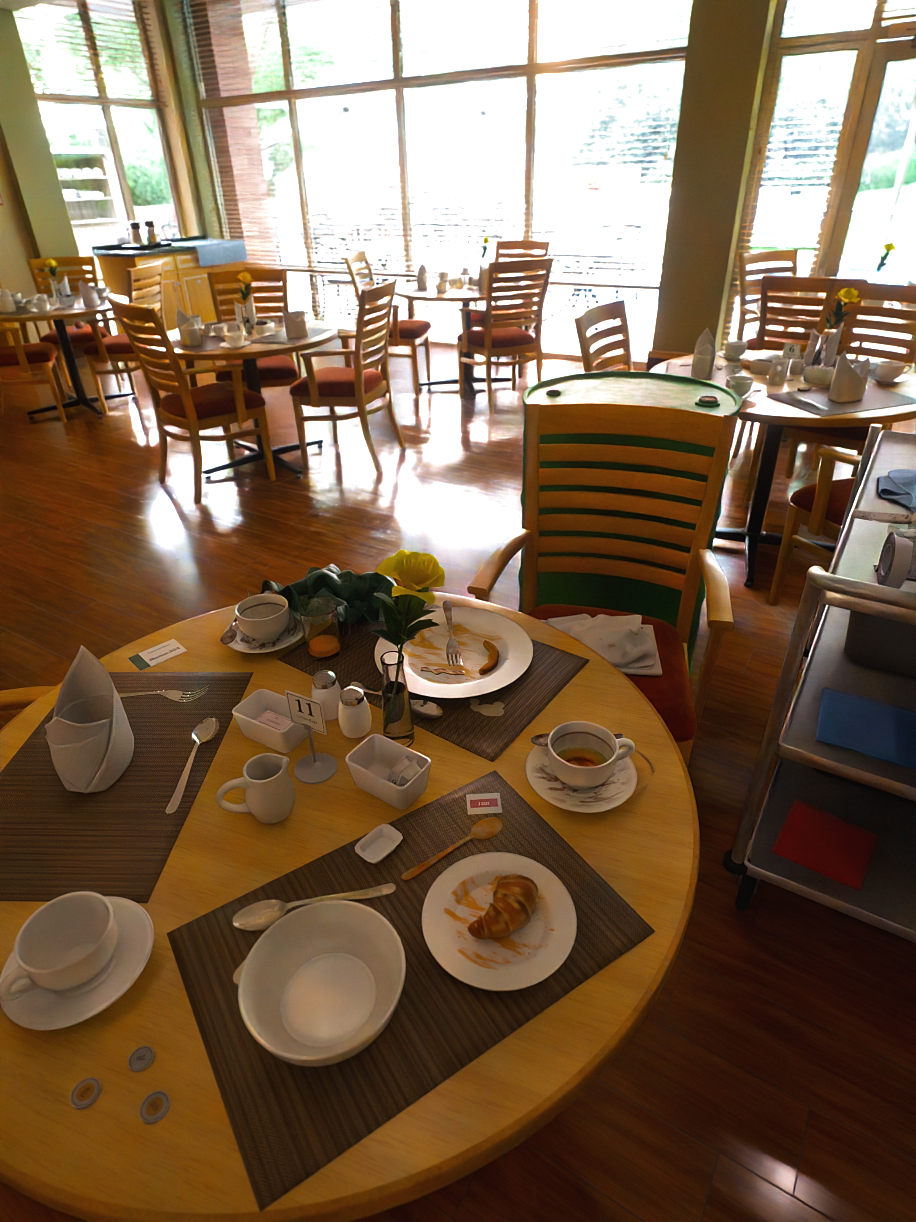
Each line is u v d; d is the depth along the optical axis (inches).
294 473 159.61
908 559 42.93
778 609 105.53
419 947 30.20
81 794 38.31
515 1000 28.16
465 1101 25.18
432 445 173.51
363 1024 26.92
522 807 36.69
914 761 49.80
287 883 33.12
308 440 179.40
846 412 92.78
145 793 38.25
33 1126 24.88
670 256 214.73
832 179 192.27
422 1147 24.03
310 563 122.16
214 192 303.50
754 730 83.14
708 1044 53.59
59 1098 25.62
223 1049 26.87
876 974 57.84
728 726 83.85
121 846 35.23
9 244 245.44
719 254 207.62
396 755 38.49
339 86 252.67
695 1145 48.09
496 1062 26.26
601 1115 49.76
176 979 29.32
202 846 35.15
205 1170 23.63
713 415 62.64
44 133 242.09
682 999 56.53
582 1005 27.96
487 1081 25.72
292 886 32.97
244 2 300.25
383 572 34.30
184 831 35.99
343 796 37.73
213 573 120.00
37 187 244.62
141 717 43.69
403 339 204.47
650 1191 45.99
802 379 107.62
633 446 66.89
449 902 31.38
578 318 105.79
